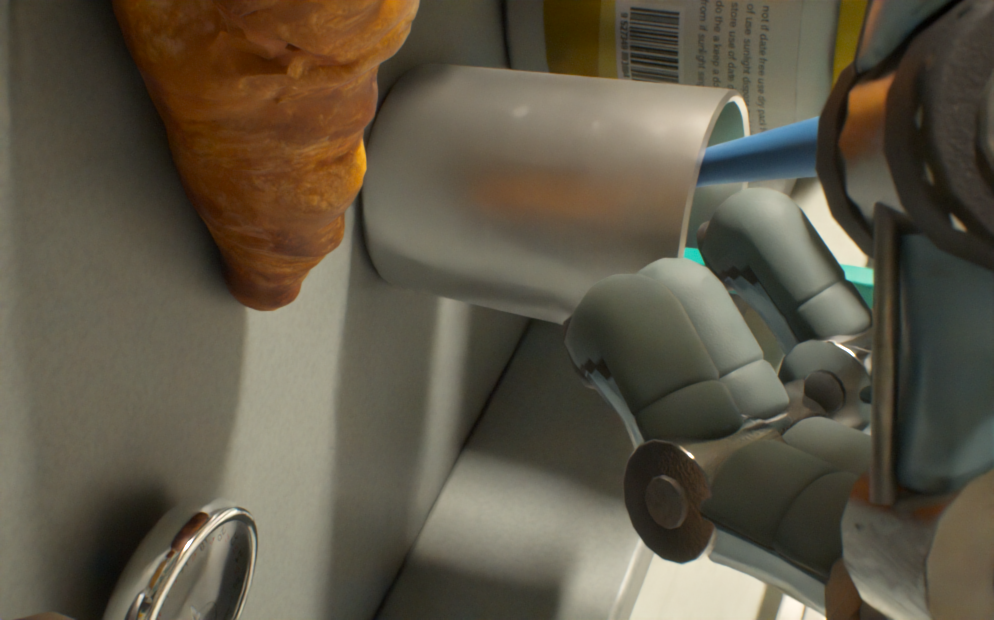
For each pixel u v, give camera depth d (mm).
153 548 284
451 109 363
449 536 452
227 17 236
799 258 190
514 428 482
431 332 436
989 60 100
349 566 410
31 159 248
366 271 384
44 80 247
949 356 107
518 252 354
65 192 258
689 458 160
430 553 448
